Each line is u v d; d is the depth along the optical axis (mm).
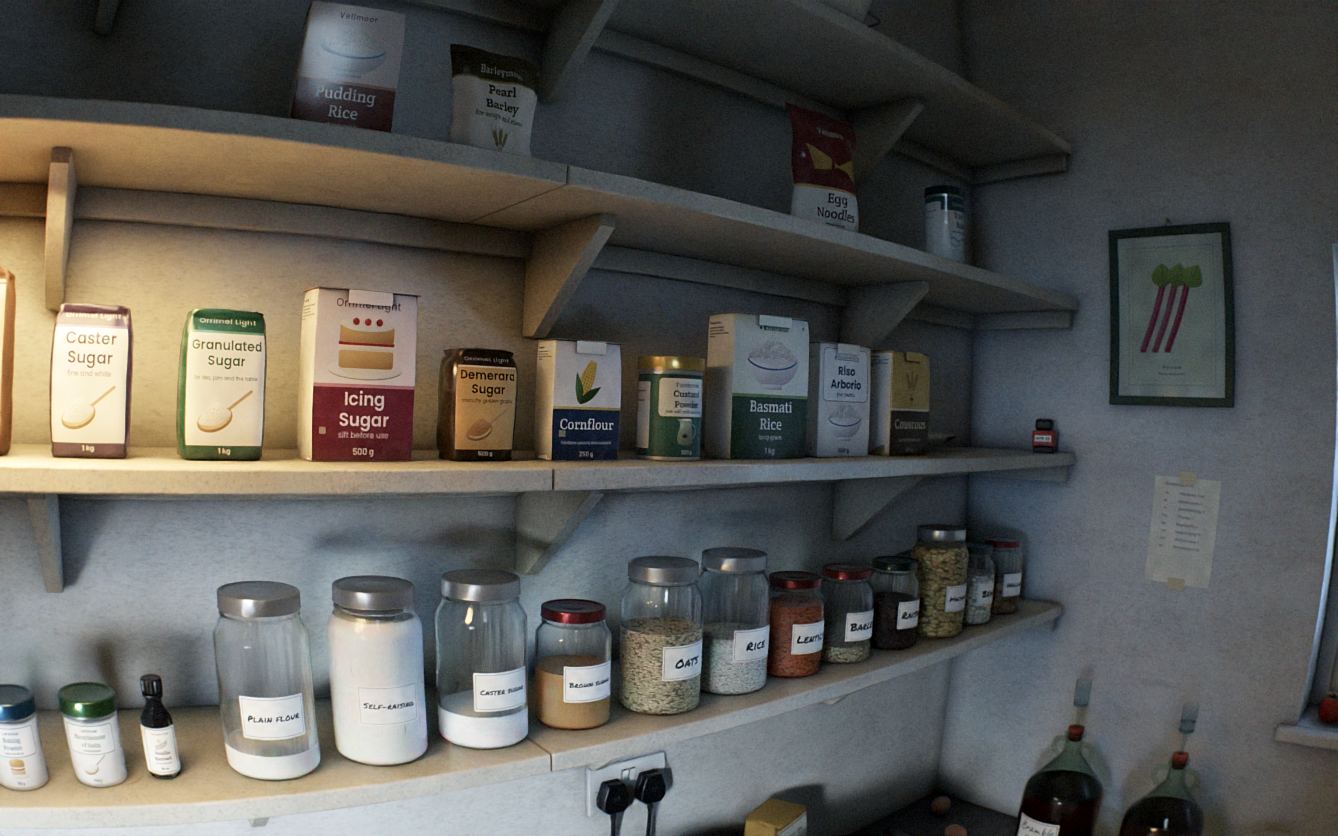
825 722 1557
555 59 1104
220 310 717
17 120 513
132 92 788
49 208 636
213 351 712
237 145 675
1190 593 1386
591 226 1010
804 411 1182
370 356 821
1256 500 1288
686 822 1348
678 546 1319
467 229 1064
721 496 1371
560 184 864
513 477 839
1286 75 1194
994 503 1770
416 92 1026
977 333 1816
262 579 924
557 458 963
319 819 954
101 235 784
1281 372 1253
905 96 1400
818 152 1227
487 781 820
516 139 931
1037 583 1671
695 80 1309
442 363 907
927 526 1452
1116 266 1523
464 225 1061
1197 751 1326
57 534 719
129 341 662
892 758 1707
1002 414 1761
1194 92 1366
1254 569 1281
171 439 852
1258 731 1226
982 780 1730
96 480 583
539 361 983
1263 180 1264
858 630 1249
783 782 1493
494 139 907
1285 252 1238
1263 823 1175
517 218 1034
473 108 887
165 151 668
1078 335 1614
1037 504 1683
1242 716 1260
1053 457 1543
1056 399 1655
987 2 1755
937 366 1736
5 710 535
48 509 633
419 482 776
